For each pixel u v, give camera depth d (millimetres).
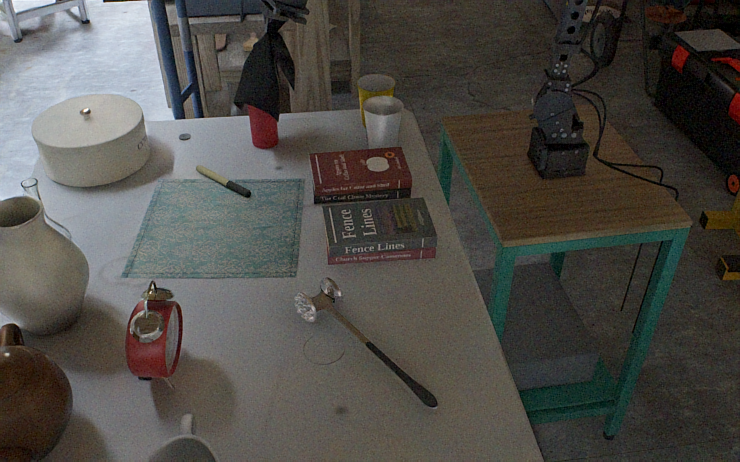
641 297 2171
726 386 1903
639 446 1759
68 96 3156
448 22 3816
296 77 2165
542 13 3915
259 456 878
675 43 2838
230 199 1294
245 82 1329
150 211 1265
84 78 3292
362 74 3338
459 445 891
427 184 1336
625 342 2028
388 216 1190
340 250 1137
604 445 1761
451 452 883
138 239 1204
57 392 843
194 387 961
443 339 1029
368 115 1363
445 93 3194
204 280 1126
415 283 1122
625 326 2076
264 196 1302
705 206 2535
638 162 1511
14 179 2653
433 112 3059
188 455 832
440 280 1127
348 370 984
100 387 961
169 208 1272
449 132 1608
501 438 900
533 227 1337
